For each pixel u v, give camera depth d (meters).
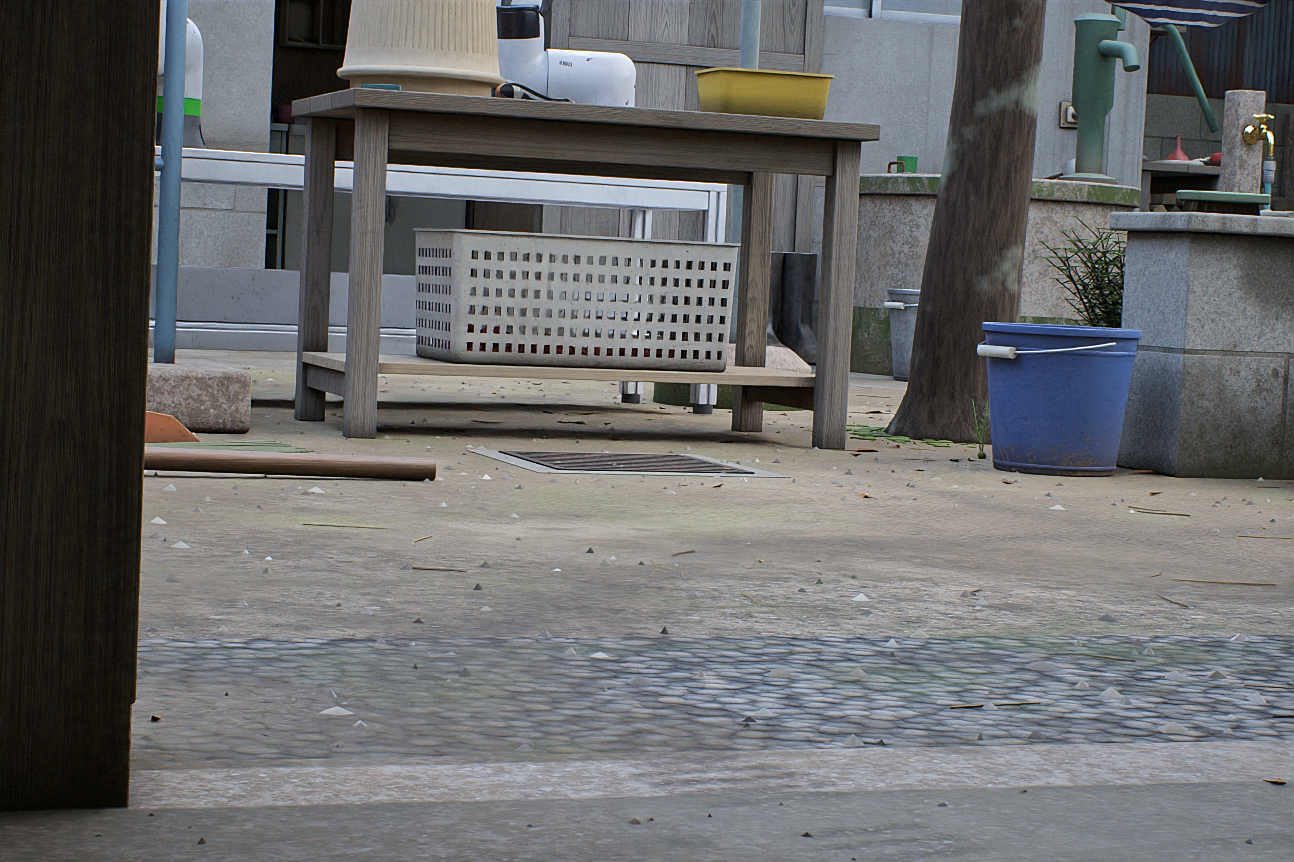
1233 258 4.072
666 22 8.308
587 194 4.972
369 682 1.772
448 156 4.480
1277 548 3.012
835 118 8.568
